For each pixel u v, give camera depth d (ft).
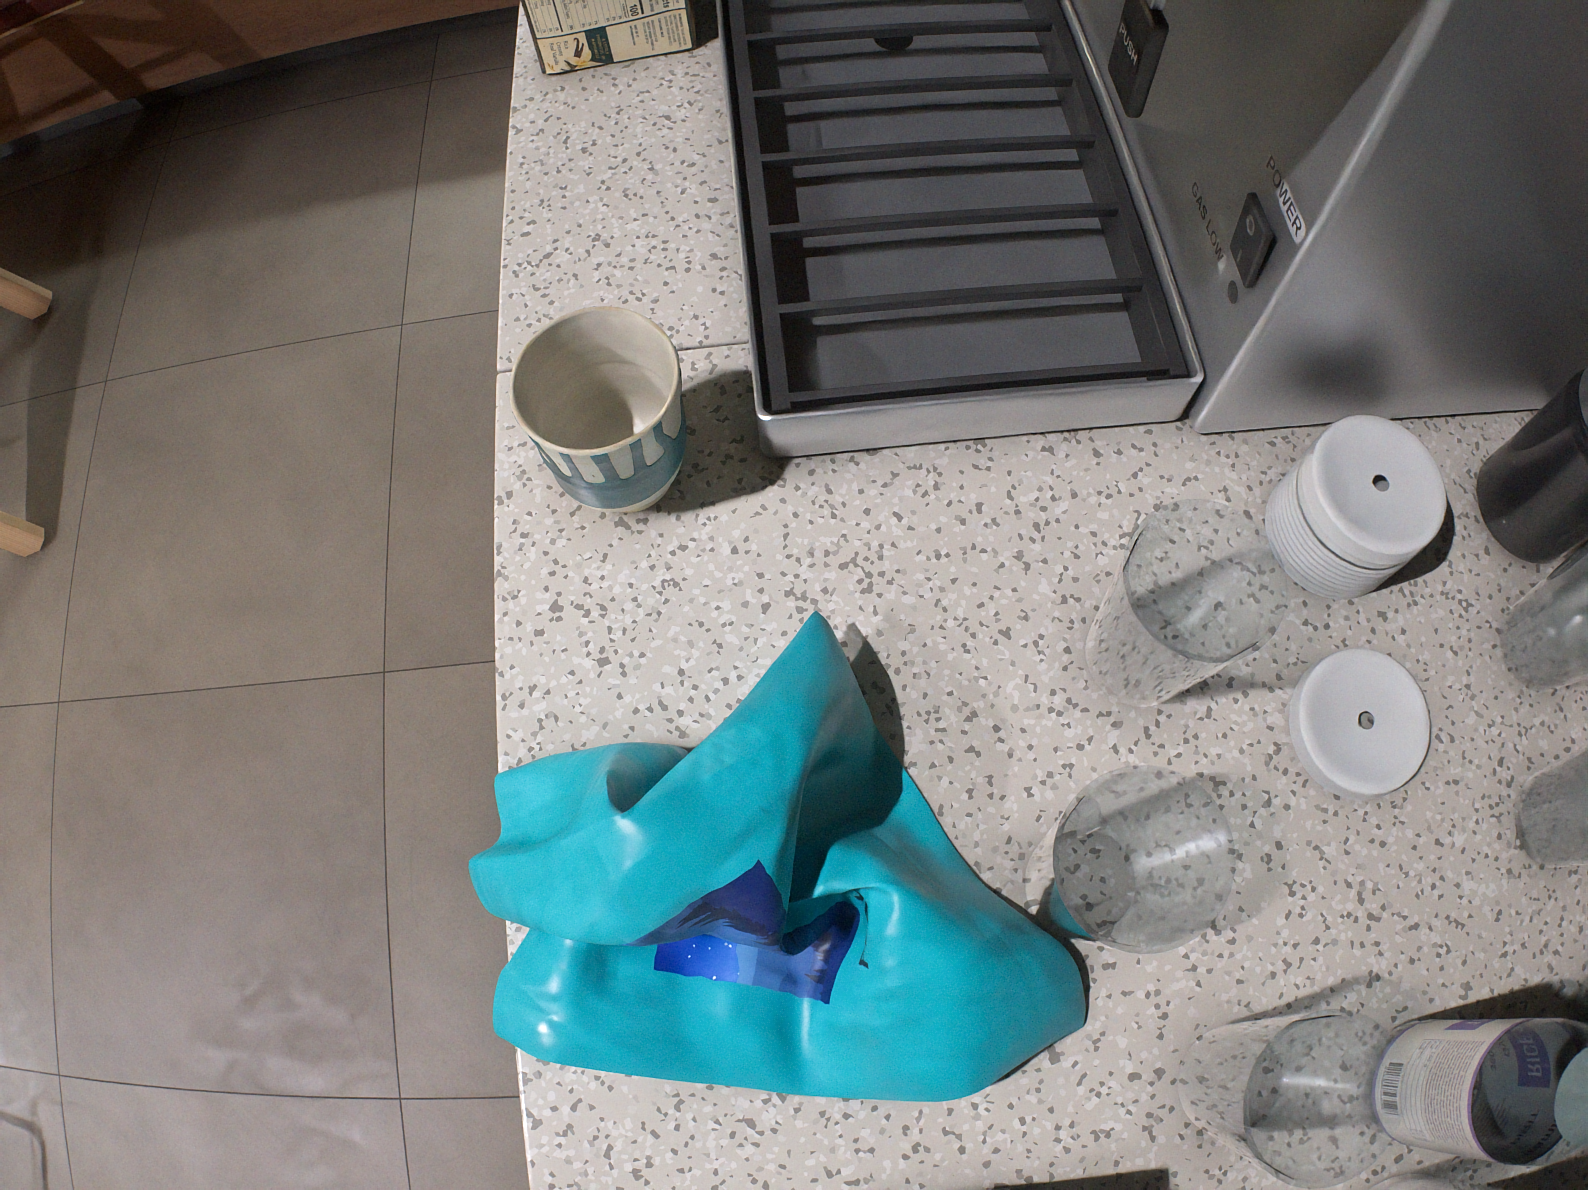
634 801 1.441
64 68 5.599
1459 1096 1.177
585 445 1.847
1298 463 1.739
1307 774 1.681
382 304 5.553
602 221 2.087
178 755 4.641
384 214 5.790
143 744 4.656
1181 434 1.910
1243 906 1.605
